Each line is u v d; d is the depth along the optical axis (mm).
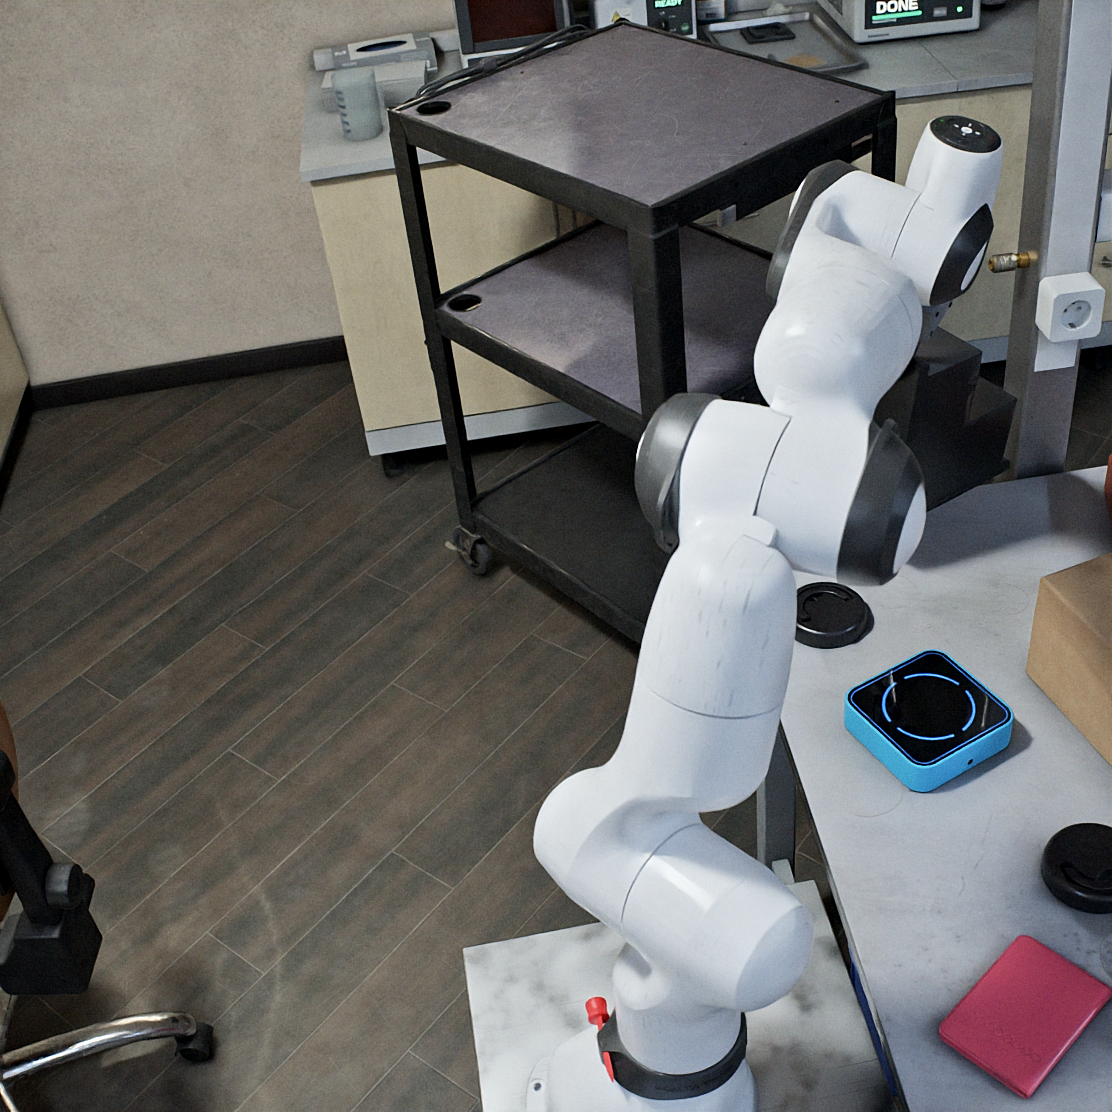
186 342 3759
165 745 2744
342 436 3543
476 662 2841
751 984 1007
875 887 1349
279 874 2463
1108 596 1423
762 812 2052
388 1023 2204
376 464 3429
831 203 1254
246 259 3631
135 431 3670
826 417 999
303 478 3416
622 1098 1216
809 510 972
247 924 2383
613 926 1086
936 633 1616
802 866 2360
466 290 2659
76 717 2832
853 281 1033
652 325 2092
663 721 986
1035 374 1735
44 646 3019
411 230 2511
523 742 2654
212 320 3728
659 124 2224
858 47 3067
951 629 1618
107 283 3622
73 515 3398
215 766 2686
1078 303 1643
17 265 3556
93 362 3759
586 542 2792
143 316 3694
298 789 2618
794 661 1605
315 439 3546
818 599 1661
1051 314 1632
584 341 2467
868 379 999
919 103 2912
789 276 1129
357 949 2321
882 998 1253
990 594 1658
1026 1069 1167
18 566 3258
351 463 3444
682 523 1005
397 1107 2086
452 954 2295
